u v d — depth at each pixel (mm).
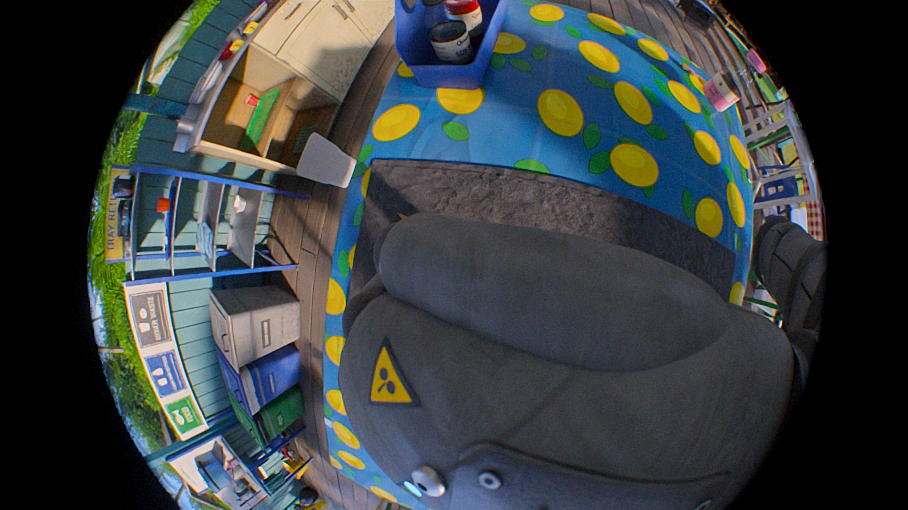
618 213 220
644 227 213
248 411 797
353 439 342
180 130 337
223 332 745
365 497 1412
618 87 204
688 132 179
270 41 416
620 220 220
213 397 835
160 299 456
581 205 231
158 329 415
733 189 159
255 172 1085
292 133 1174
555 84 227
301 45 582
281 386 1139
